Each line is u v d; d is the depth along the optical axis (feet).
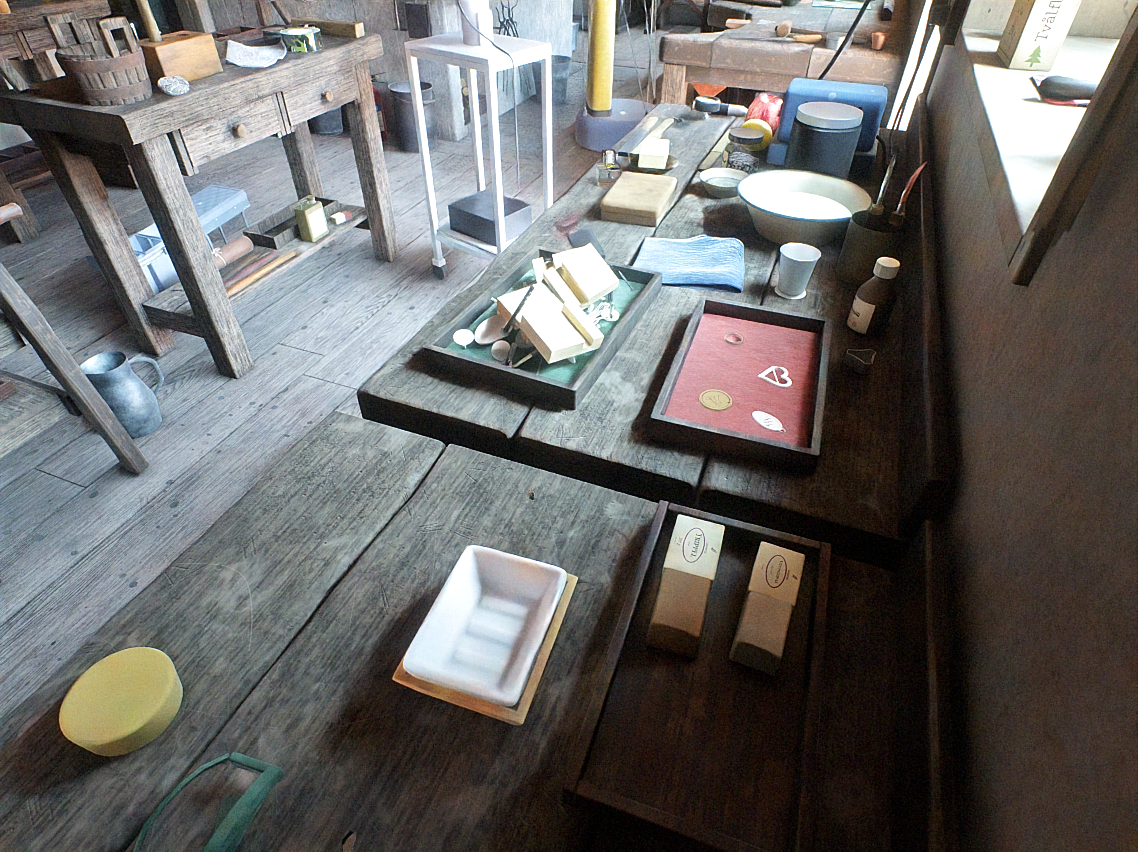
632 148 4.534
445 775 1.438
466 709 1.551
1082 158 1.335
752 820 1.356
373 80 12.666
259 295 8.609
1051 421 1.352
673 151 4.559
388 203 8.913
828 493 2.090
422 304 8.459
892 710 1.555
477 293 3.044
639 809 1.307
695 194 3.970
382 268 9.198
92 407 5.480
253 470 6.139
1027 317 1.648
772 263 3.303
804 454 2.097
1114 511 1.039
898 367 2.616
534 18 15.165
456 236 8.334
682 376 2.504
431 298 8.577
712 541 1.764
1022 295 1.728
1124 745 0.871
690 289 3.085
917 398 2.168
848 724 1.529
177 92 5.669
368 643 1.680
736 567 1.843
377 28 12.567
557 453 2.290
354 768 1.448
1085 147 1.342
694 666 1.615
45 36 9.298
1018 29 3.101
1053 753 1.030
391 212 9.025
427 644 1.527
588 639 1.692
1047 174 2.061
